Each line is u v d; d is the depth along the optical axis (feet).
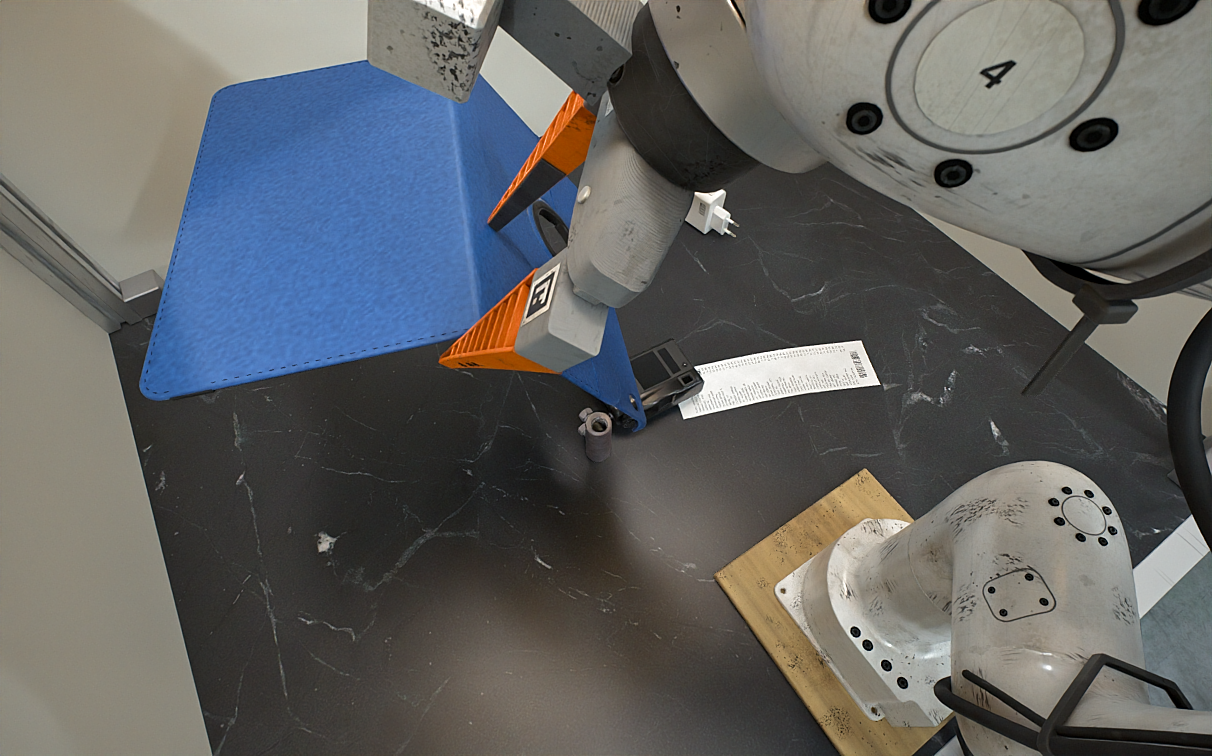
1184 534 1.941
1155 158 0.256
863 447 2.094
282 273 1.009
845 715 1.643
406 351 2.310
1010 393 2.207
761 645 1.761
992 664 0.934
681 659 1.742
